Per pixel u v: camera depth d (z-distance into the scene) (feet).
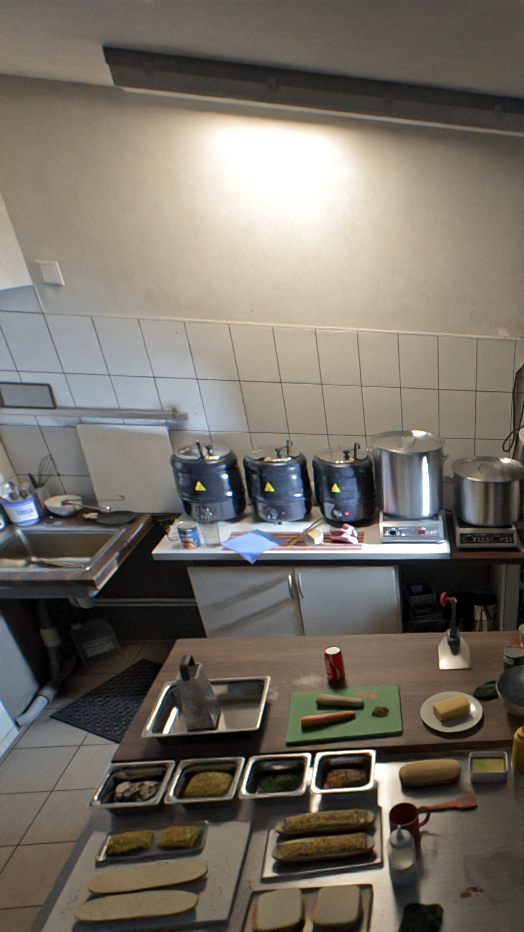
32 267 8.633
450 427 10.814
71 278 8.772
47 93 7.655
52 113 7.765
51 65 6.717
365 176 8.609
